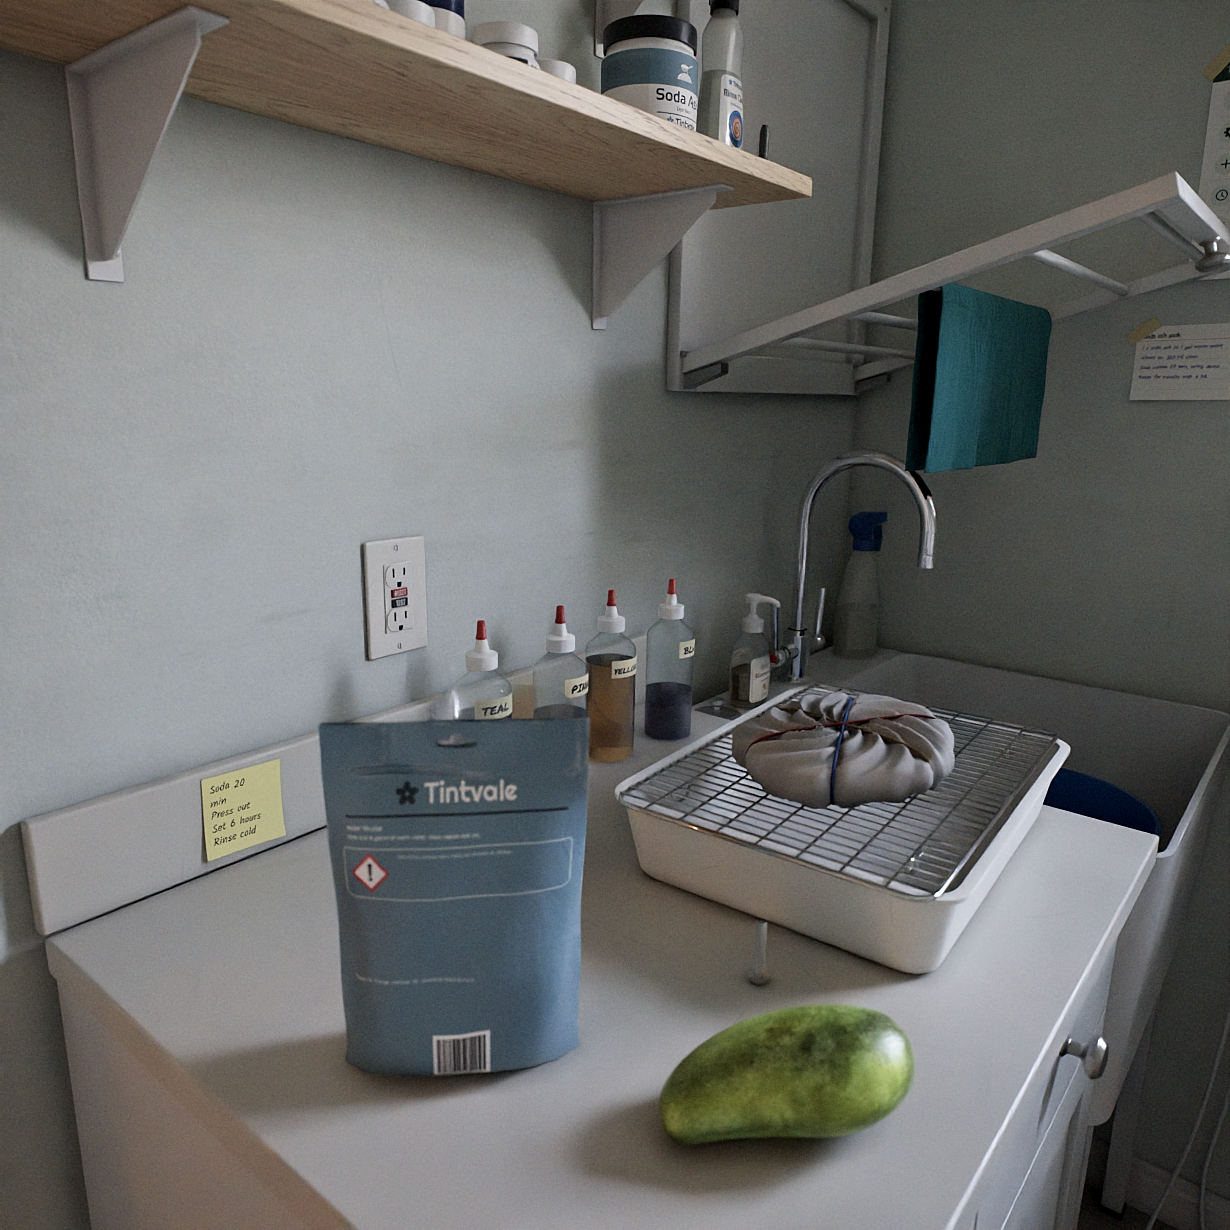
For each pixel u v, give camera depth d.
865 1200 0.467
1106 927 0.713
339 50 0.577
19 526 0.636
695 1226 0.451
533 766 0.526
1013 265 1.414
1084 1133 0.942
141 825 0.718
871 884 0.619
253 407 0.754
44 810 0.678
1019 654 1.506
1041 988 0.638
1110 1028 0.963
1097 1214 1.512
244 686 0.787
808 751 0.747
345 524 0.840
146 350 0.682
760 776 0.747
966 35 1.402
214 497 0.740
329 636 0.845
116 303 0.661
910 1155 0.495
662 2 1.059
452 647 0.965
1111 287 1.203
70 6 0.517
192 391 0.713
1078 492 1.410
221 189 0.706
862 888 0.643
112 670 0.700
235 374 0.738
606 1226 0.450
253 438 0.758
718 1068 0.496
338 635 0.853
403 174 0.829
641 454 1.161
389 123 0.733
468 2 0.853
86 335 0.650
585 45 0.976
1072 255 1.361
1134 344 1.331
